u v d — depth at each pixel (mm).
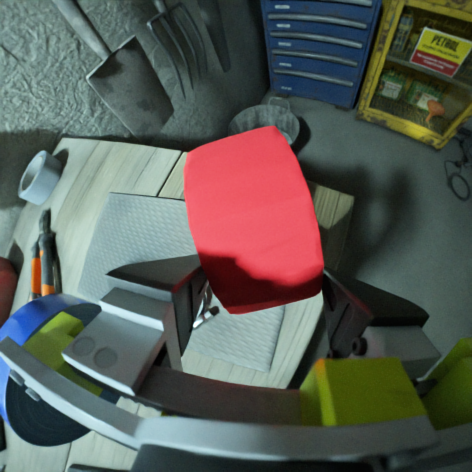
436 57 550
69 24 237
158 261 80
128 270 63
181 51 470
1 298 222
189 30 547
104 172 269
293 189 76
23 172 302
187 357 169
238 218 78
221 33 575
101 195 254
